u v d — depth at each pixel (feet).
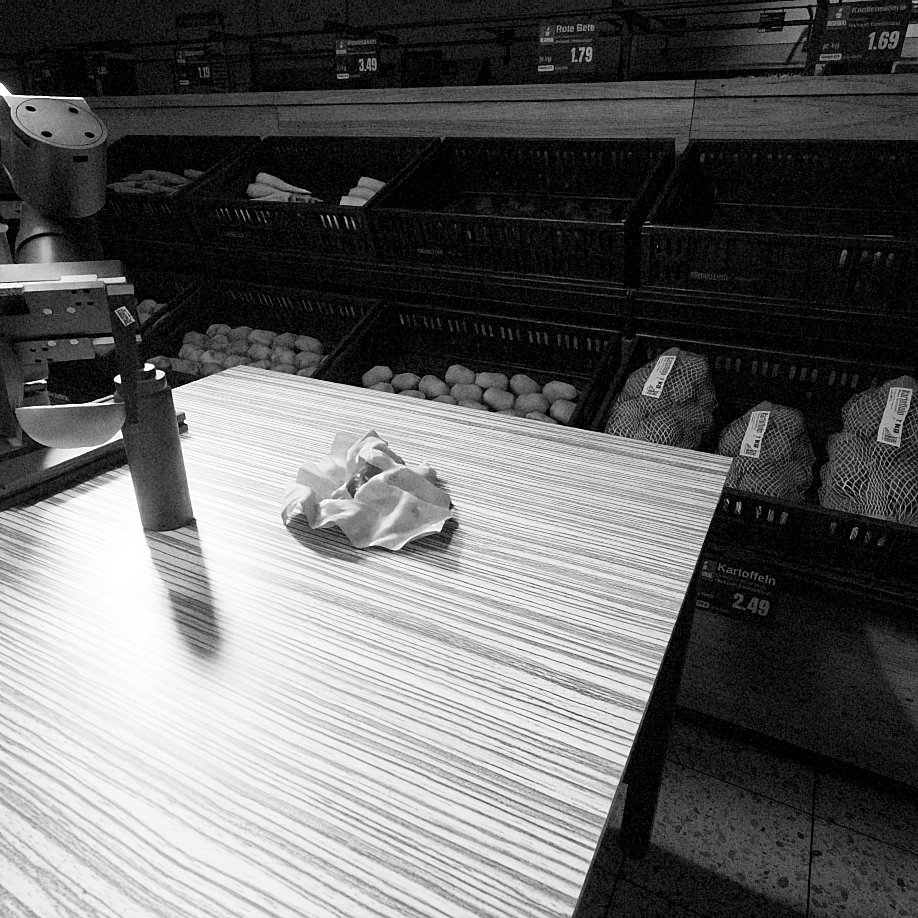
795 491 4.049
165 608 2.036
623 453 3.097
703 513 2.598
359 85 19.777
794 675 4.275
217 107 7.212
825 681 4.193
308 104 6.699
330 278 5.813
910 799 4.414
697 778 4.566
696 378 4.225
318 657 1.849
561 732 1.622
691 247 4.299
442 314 5.457
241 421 3.404
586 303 4.835
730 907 3.793
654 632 1.959
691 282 4.469
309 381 3.984
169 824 1.393
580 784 1.490
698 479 2.863
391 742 1.589
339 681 1.768
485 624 1.984
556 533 2.453
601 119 5.509
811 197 4.944
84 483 2.771
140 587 2.130
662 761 3.657
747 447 4.171
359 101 6.391
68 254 1.677
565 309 4.939
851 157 4.838
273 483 2.789
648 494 2.735
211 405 3.605
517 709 1.686
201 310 6.441
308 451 3.081
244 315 6.642
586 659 1.853
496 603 2.075
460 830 1.387
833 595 3.782
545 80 17.545
